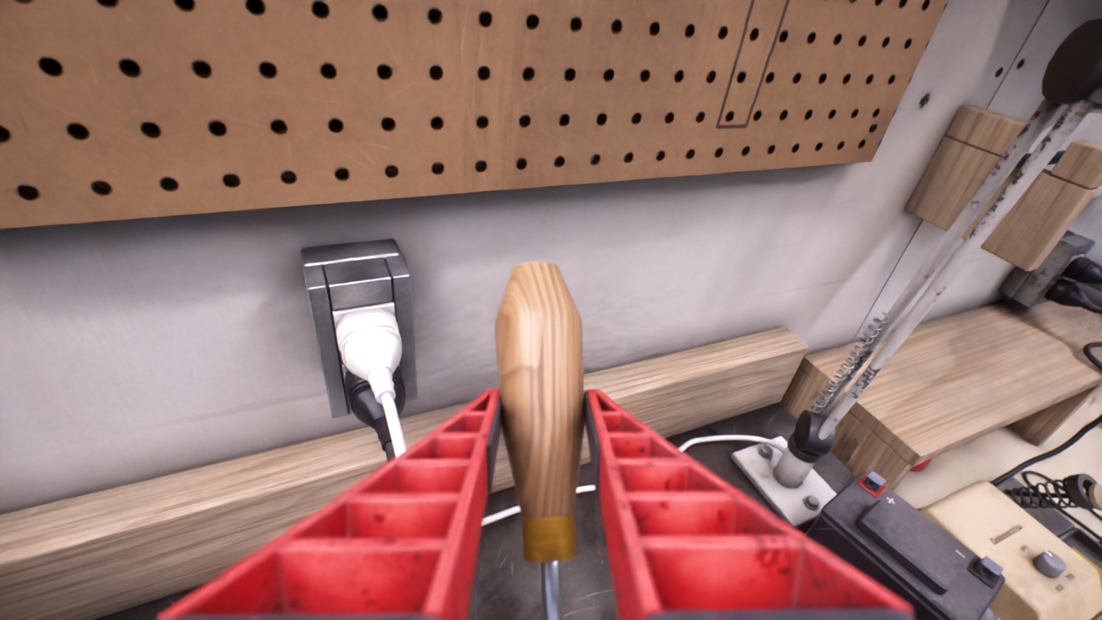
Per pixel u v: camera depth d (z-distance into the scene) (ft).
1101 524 2.357
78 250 0.893
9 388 0.975
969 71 1.597
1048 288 2.533
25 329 0.929
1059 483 2.525
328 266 1.005
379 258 1.047
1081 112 0.860
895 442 1.877
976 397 2.091
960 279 2.430
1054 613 1.702
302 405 1.278
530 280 0.552
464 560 0.316
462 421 0.491
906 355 2.263
